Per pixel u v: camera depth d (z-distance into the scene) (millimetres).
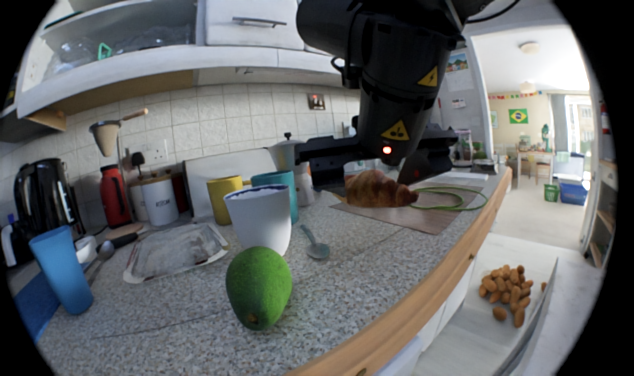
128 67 304
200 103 663
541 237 1140
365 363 105
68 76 211
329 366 104
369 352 112
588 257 491
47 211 218
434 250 211
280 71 616
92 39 300
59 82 198
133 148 547
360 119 155
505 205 2138
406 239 254
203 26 390
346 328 131
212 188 400
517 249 1181
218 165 557
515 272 805
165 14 389
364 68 118
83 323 99
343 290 179
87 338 84
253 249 164
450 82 1627
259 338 129
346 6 91
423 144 179
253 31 444
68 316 97
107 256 267
